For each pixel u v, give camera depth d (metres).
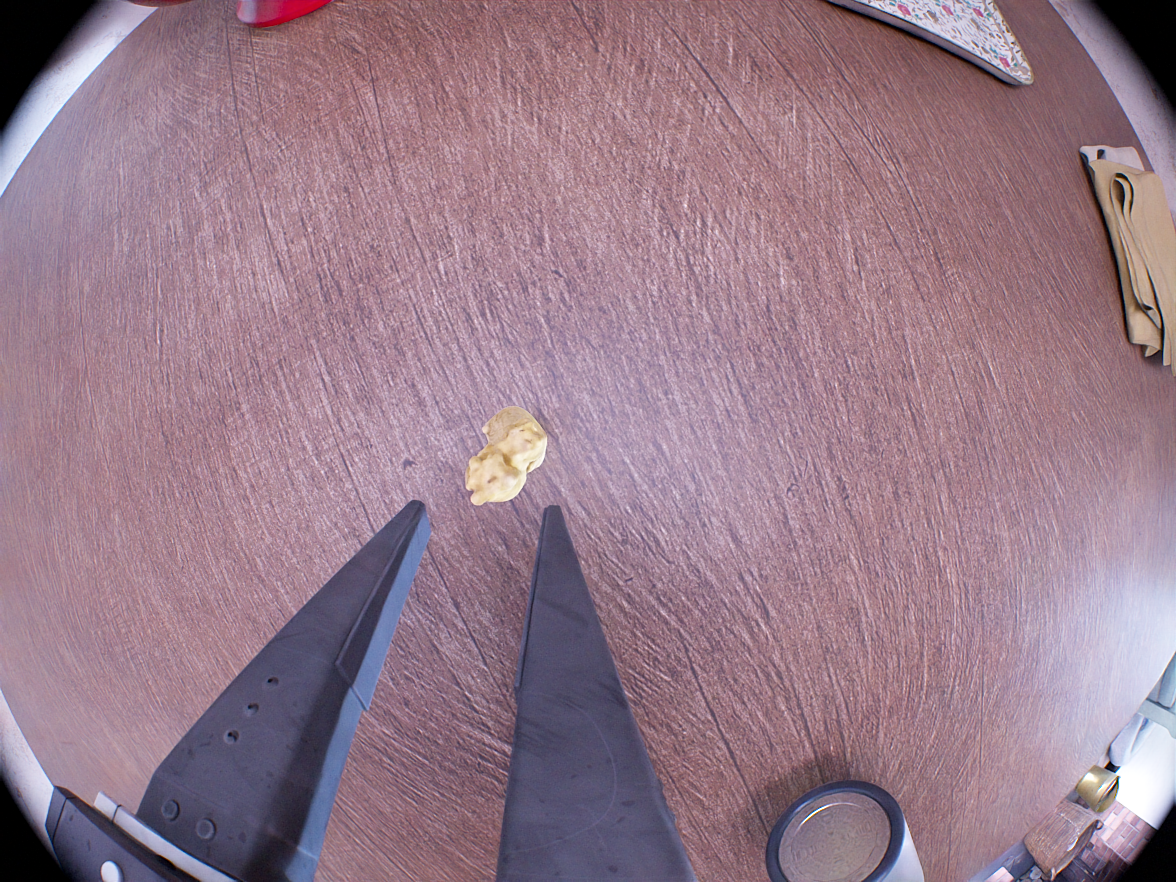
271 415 0.214
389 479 0.217
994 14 0.191
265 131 0.202
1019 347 0.223
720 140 0.212
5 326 0.194
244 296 0.209
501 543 0.221
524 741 0.074
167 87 0.192
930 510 0.227
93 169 0.192
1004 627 0.235
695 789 0.233
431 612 0.222
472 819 0.230
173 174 0.200
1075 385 0.227
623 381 0.218
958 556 0.229
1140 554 0.241
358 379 0.214
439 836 0.231
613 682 0.087
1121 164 0.183
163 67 0.189
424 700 0.225
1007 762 0.246
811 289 0.218
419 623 0.222
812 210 0.215
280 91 0.200
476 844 0.232
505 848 0.055
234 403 0.212
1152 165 0.217
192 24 0.186
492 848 0.232
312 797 0.066
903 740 0.237
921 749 0.238
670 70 0.208
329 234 0.209
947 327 0.221
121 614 0.216
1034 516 0.231
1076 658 0.243
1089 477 0.232
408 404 0.216
